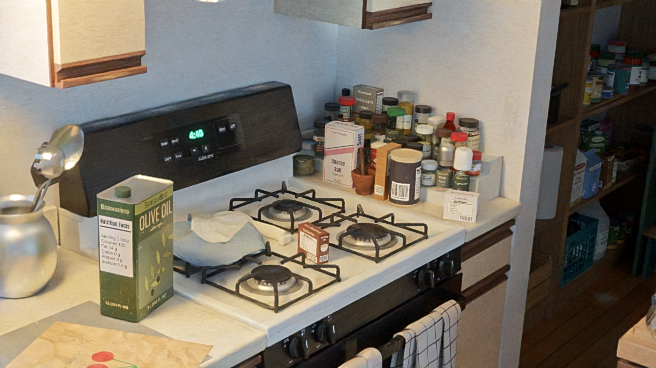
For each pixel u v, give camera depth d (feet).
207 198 8.518
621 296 14.405
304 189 9.225
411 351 7.551
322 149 9.629
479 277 8.840
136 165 7.704
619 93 13.930
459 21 9.026
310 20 9.533
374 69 9.739
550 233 13.264
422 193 8.938
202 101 8.390
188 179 8.105
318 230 7.596
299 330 6.798
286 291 7.099
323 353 6.997
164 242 6.614
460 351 8.885
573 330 13.307
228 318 6.587
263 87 8.962
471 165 8.698
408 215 8.546
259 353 6.543
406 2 8.806
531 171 9.131
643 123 15.699
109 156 7.514
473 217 8.439
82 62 6.135
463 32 9.026
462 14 8.990
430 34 9.249
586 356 12.630
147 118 7.831
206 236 7.598
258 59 9.072
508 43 8.770
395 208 8.660
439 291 8.159
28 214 6.567
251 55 8.984
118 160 7.576
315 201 8.883
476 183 8.803
